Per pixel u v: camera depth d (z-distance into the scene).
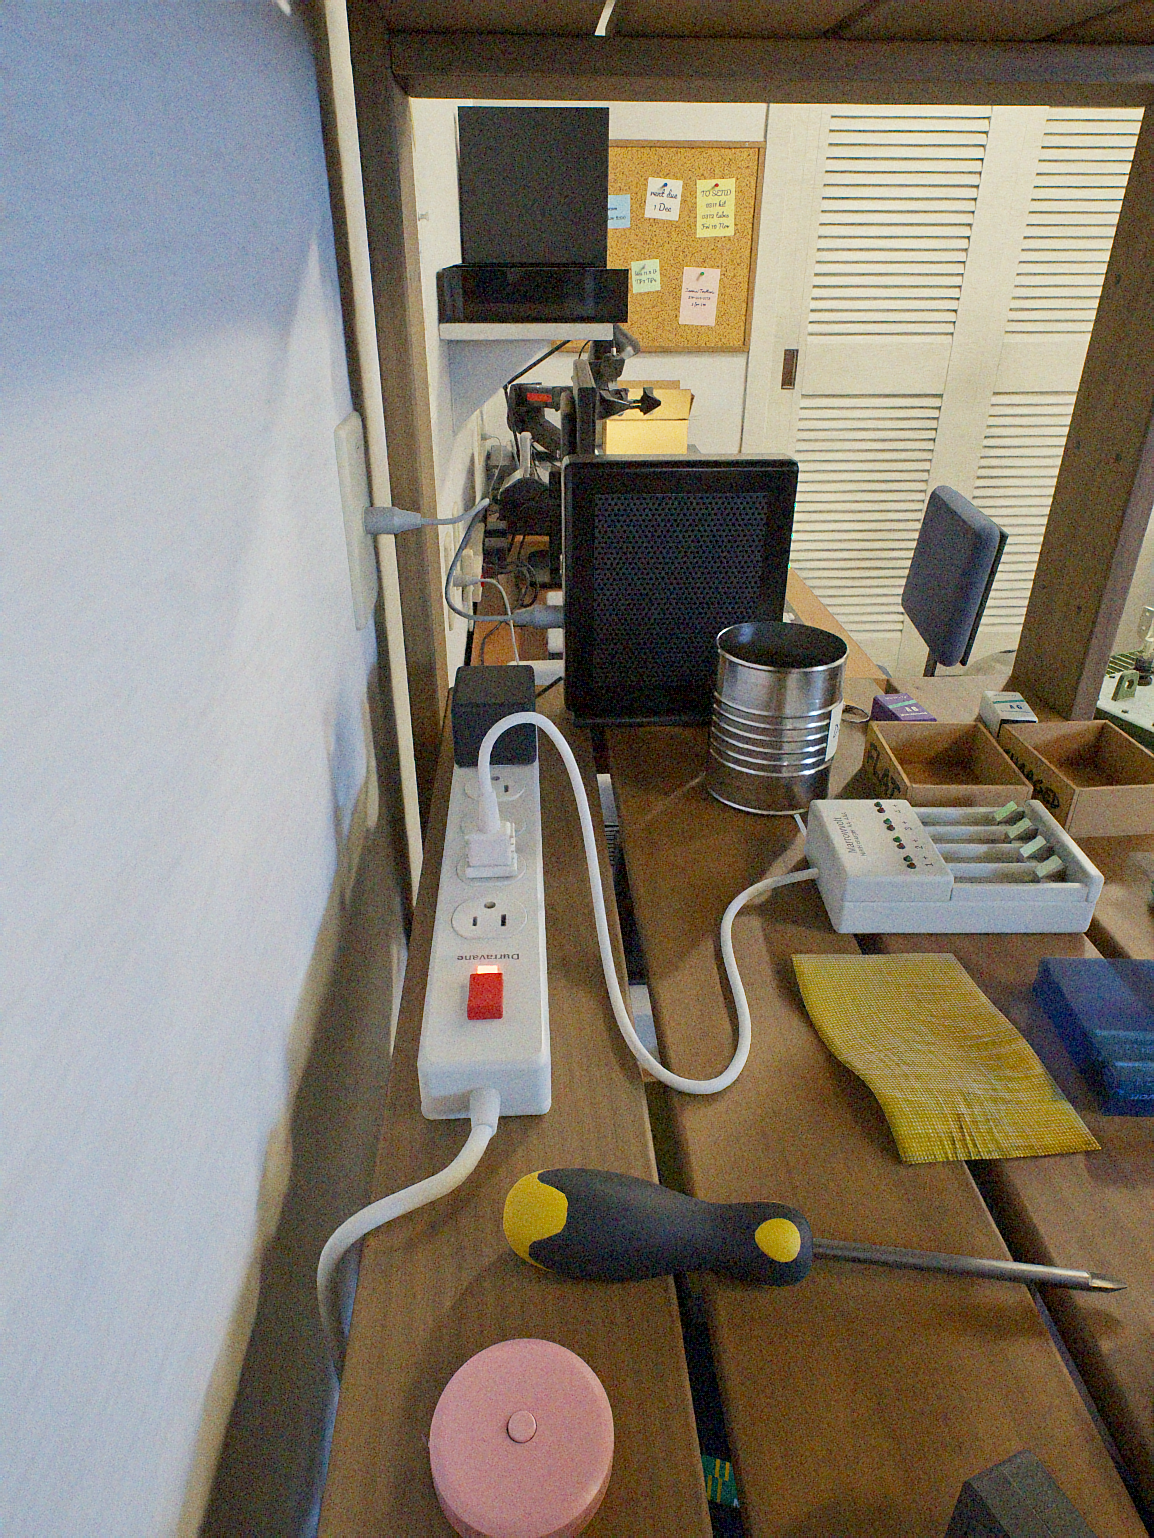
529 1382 0.272
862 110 2.512
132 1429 0.236
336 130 0.551
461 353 1.377
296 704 0.419
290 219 0.432
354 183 0.607
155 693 0.261
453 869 0.468
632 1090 0.383
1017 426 2.964
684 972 0.446
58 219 0.214
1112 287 0.627
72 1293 0.208
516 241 1.735
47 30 0.211
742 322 2.690
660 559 0.624
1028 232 2.705
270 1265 0.359
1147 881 0.513
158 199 0.273
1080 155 2.625
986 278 2.712
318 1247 0.436
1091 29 0.475
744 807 0.570
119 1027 0.234
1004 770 0.568
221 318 0.328
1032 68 0.505
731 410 2.810
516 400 2.473
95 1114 0.220
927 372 2.821
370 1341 0.295
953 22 0.460
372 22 0.478
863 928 0.467
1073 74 0.508
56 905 0.204
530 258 1.747
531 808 0.520
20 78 0.199
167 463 0.274
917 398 2.866
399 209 0.517
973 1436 0.273
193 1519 0.276
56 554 0.208
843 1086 0.386
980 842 0.504
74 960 0.212
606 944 0.450
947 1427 0.275
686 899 0.496
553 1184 0.310
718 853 0.534
